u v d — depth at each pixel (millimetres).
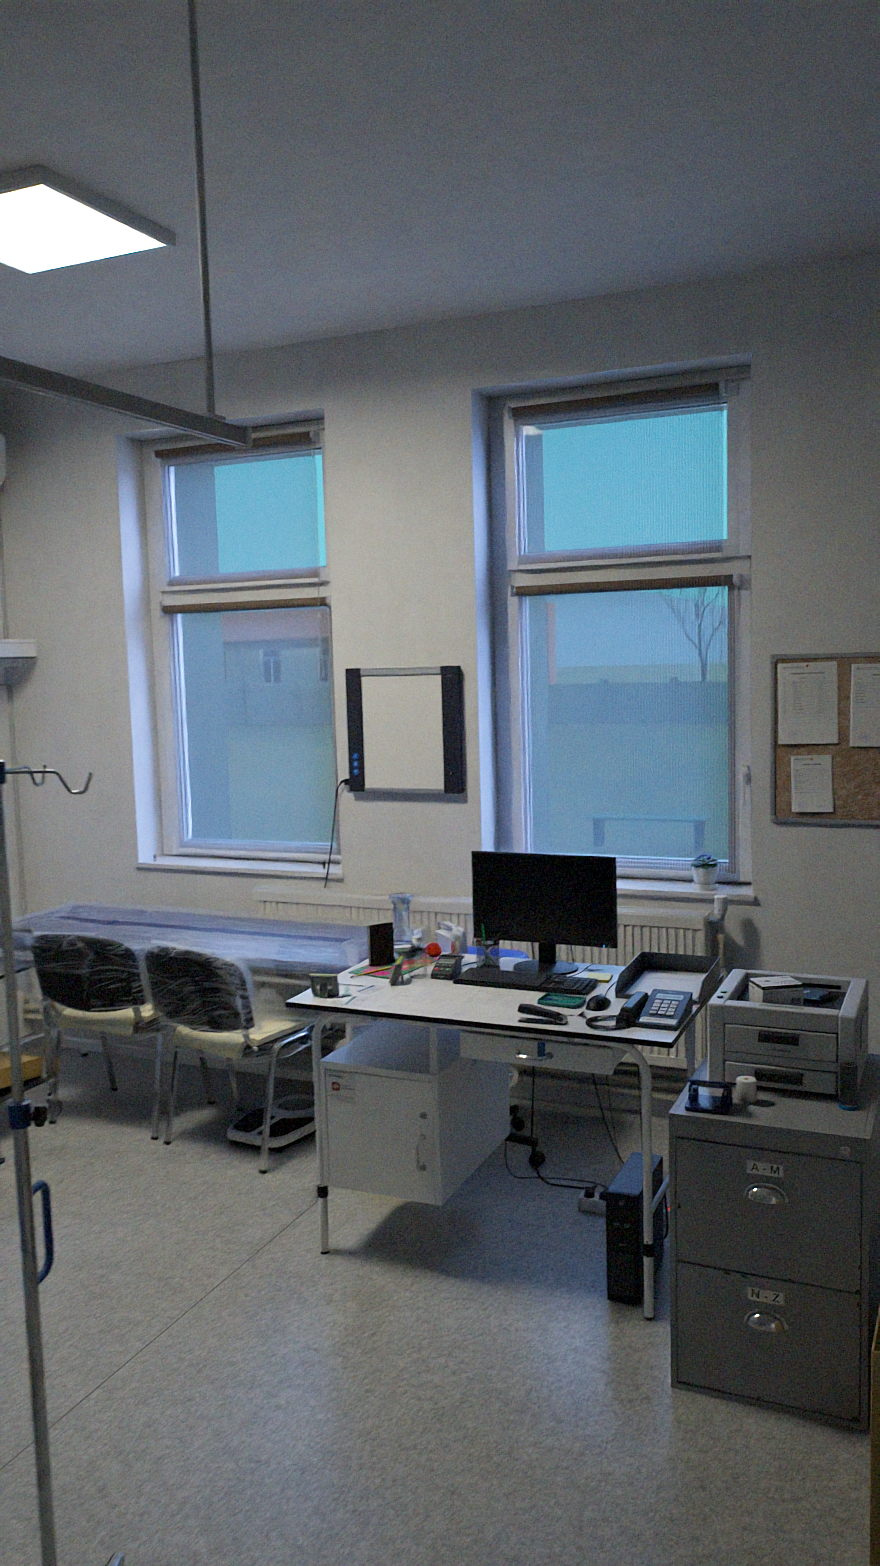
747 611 4584
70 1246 3849
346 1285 3559
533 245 3947
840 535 4261
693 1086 3017
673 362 4435
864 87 2901
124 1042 5857
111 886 5785
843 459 4229
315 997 3707
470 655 4891
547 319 4610
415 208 3594
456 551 4867
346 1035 4409
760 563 4384
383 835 5145
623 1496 2633
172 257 3962
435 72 2765
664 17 2555
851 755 4314
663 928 4551
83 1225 3992
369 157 3221
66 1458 2814
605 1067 3299
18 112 2903
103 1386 3093
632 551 4741
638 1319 3332
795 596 4346
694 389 4526
